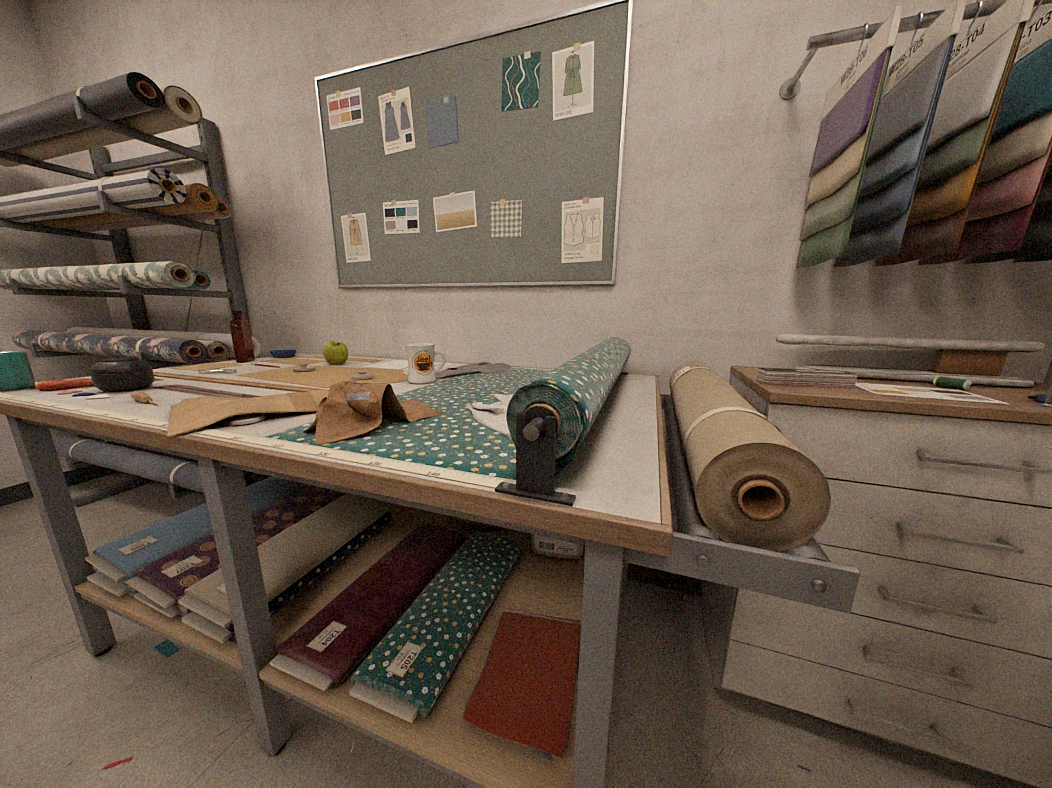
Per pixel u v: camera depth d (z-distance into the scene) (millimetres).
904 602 775
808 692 923
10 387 931
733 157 1088
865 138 744
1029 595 731
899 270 1019
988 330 986
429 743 697
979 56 721
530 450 418
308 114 1539
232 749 913
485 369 1309
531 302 1393
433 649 822
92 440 2020
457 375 1232
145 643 1197
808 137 1022
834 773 880
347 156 1507
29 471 995
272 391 959
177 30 1670
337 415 667
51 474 1019
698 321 1215
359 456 538
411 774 867
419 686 741
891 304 1041
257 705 855
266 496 1408
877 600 824
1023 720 783
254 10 1516
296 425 682
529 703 743
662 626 1282
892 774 880
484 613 959
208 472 715
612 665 495
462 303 1492
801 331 1126
